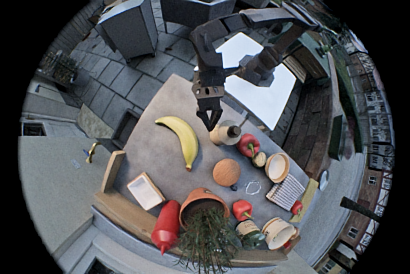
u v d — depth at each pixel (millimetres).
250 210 398
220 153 434
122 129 1061
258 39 1307
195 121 416
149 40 815
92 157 571
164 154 408
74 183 293
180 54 1184
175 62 1186
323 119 870
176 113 406
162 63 1165
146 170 402
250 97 490
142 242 310
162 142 405
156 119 397
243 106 508
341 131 588
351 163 2107
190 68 1217
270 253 484
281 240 426
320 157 750
